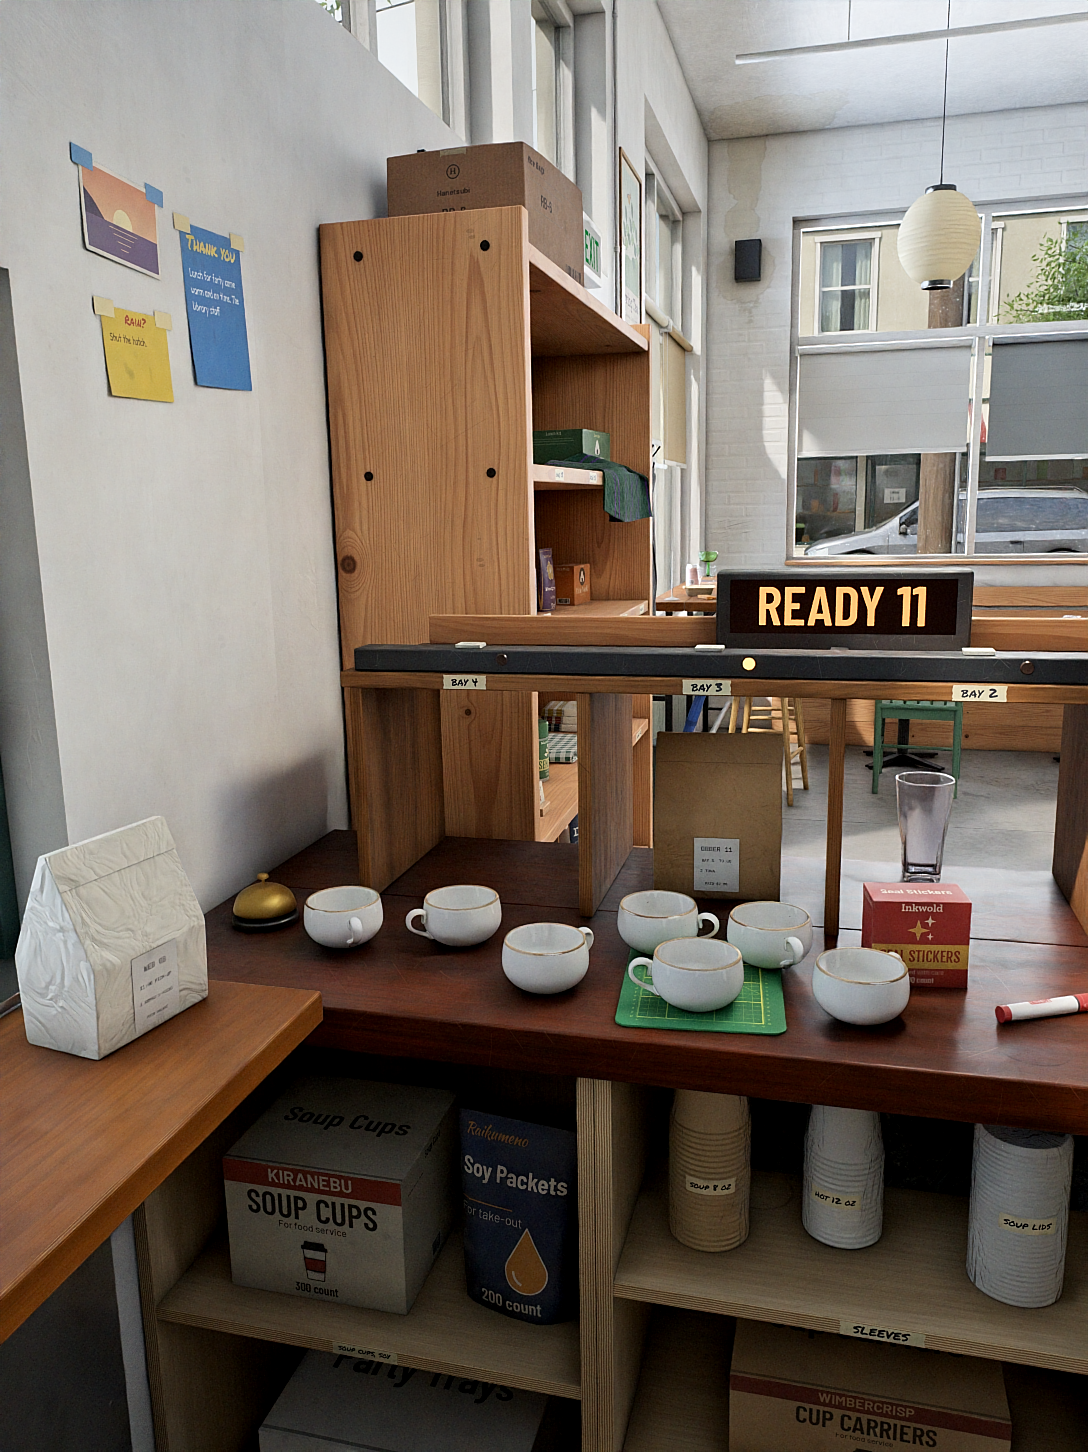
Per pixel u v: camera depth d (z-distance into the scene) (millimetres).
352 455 1826
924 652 1324
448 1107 1501
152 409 1368
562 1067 1156
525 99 2894
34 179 1158
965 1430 1205
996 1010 1155
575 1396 1256
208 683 1509
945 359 6608
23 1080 1014
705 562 7115
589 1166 1194
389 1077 1865
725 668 1356
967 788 5635
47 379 1186
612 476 2378
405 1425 1467
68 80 1204
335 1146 1414
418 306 1751
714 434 6952
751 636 1568
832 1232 1263
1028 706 6375
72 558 1233
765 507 6955
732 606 1566
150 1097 979
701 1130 1237
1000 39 5246
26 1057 1057
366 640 1882
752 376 6829
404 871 1658
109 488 1292
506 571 1796
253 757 1632
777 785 1493
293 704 1748
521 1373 1273
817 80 5711
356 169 1914
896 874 1607
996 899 1499
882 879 1587
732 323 6801
